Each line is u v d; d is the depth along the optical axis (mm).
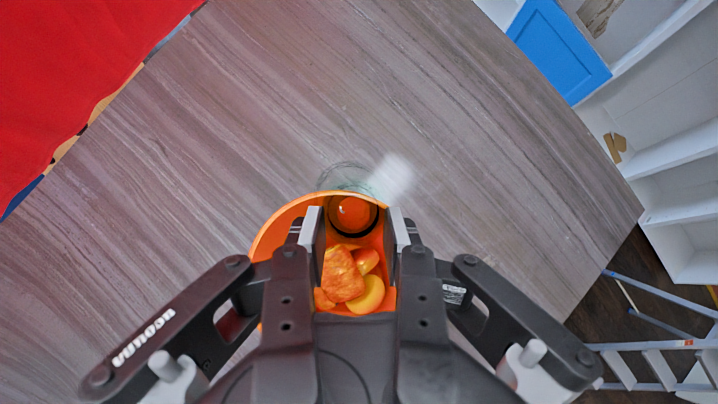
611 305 1764
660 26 978
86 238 537
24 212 509
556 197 690
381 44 585
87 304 552
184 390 58
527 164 669
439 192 645
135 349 56
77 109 483
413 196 638
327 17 559
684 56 1065
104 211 537
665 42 1072
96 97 498
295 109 578
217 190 574
